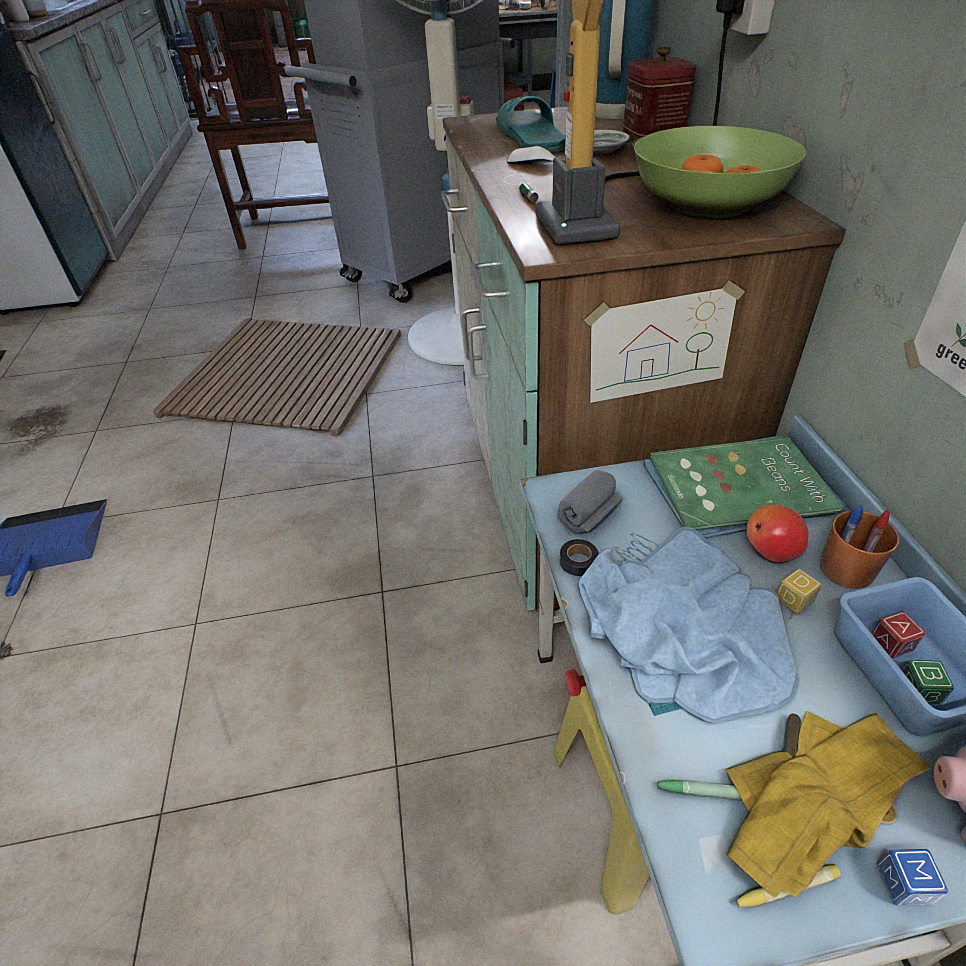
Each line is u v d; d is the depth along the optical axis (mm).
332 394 1985
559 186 857
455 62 1695
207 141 2620
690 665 727
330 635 1355
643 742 685
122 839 1071
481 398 1507
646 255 834
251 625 1382
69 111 2587
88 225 2652
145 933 971
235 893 1006
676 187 860
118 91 3156
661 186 878
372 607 1405
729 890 581
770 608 786
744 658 725
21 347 2322
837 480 940
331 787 1122
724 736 686
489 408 1392
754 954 545
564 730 1061
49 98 2470
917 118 731
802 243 865
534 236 885
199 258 2859
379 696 1247
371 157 2130
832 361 938
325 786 1124
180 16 6919
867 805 623
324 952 945
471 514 1606
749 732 689
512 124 1255
